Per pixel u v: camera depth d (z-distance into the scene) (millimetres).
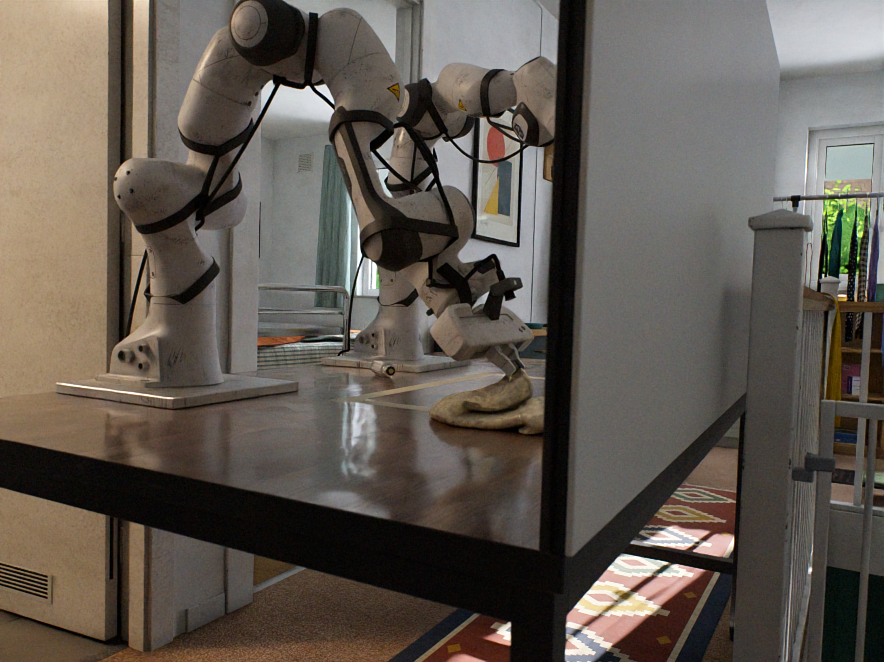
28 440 840
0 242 1938
